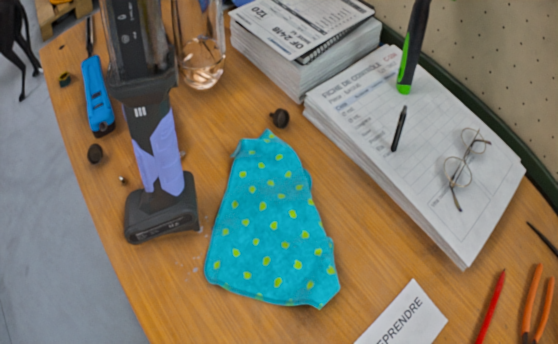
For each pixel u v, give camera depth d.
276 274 0.388
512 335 0.351
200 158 0.488
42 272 1.269
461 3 0.520
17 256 1.287
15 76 2.027
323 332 0.364
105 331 1.177
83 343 1.136
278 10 0.589
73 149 0.488
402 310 0.378
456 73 0.587
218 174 0.474
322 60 0.543
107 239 0.410
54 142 1.679
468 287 0.393
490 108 0.553
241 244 0.414
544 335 0.341
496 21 0.477
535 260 0.410
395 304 0.382
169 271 0.394
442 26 0.571
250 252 0.410
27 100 1.872
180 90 0.565
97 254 1.351
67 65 0.606
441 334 0.361
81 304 1.222
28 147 1.653
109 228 0.419
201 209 0.443
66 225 1.411
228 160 0.488
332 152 0.505
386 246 0.424
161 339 0.349
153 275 0.390
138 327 1.203
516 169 0.466
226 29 0.669
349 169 0.489
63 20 2.411
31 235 1.360
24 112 1.810
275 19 0.572
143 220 0.393
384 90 0.541
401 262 0.413
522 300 0.377
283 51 0.520
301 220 0.423
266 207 0.431
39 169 1.573
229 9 0.713
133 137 0.323
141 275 0.388
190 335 0.355
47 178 1.545
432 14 0.577
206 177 0.471
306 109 0.537
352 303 0.383
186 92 0.563
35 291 1.214
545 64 0.421
